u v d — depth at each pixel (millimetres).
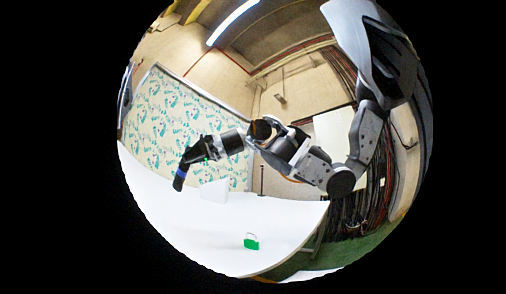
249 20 1291
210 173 684
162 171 307
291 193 1178
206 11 790
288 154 187
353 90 1069
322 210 352
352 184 112
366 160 117
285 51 2141
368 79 87
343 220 458
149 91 261
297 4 1061
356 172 121
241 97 2340
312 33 1902
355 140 140
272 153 185
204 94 780
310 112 1539
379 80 83
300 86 1888
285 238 153
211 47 1681
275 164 192
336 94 1360
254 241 109
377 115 118
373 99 128
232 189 795
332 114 1013
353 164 130
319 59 1872
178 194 241
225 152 185
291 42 2293
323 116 1075
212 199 389
